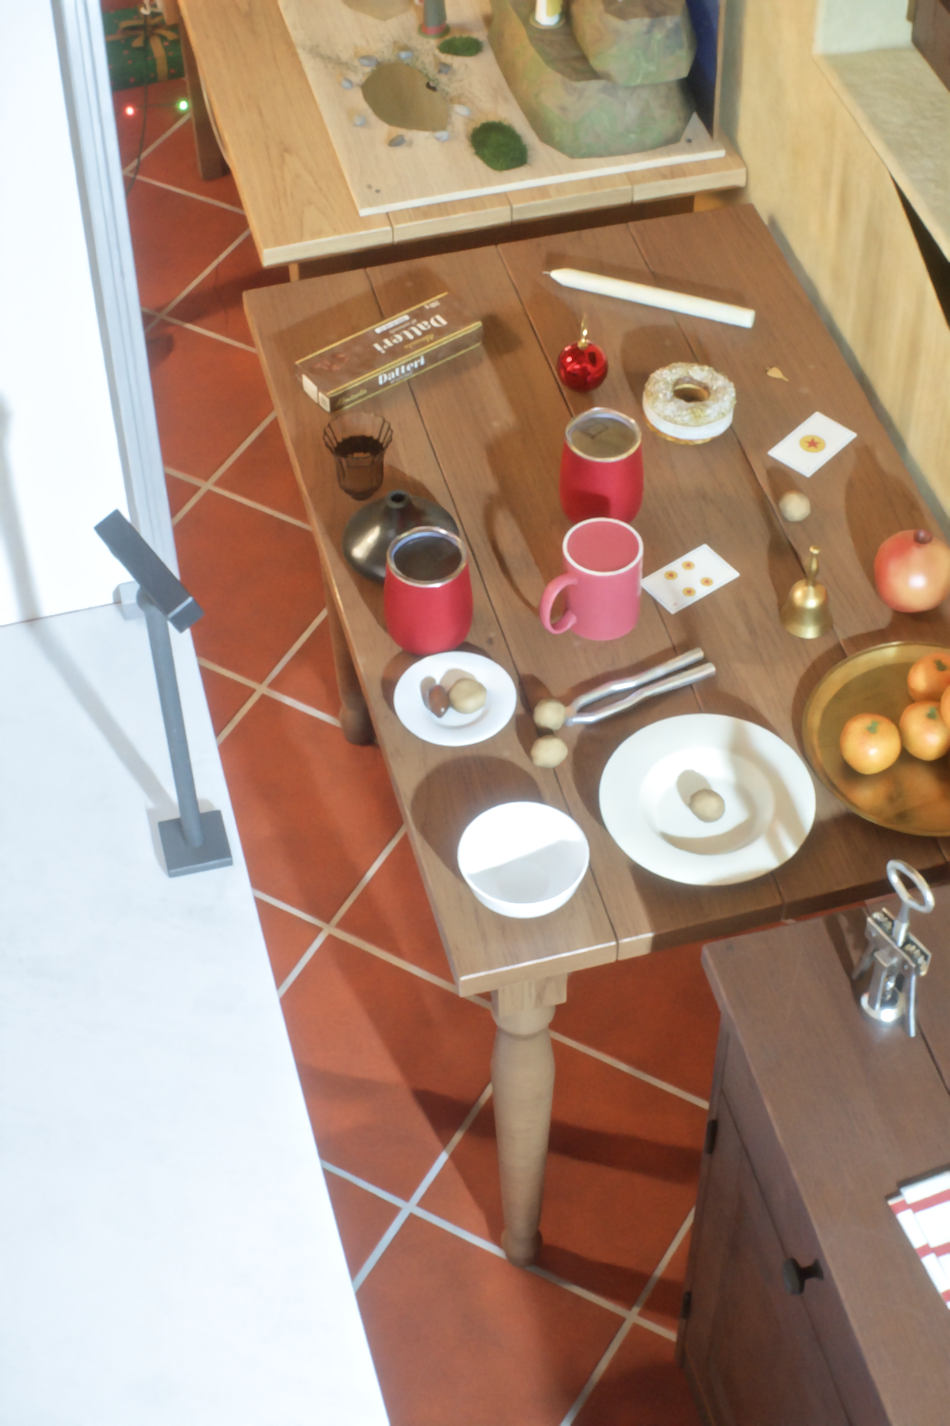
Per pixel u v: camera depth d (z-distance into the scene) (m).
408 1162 2.856
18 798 2.161
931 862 2.208
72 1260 1.846
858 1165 1.893
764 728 2.318
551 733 2.316
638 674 2.351
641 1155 2.860
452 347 2.670
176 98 4.339
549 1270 2.756
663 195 2.924
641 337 2.705
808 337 2.706
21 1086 1.956
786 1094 1.939
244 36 3.139
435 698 2.313
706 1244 2.373
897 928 1.896
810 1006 1.997
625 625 2.389
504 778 2.279
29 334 2.042
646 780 2.244
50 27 1.810
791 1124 1.920
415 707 2.325
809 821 2.199
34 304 2.019
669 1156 2.858
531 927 2.164
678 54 2.834
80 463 2.173
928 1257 1.828
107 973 2.033
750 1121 2.080
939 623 2.409
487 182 2.885
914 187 2.430
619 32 2.808
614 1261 2.763
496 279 2.777
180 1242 1.859
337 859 3.163
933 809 2.244
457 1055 2.958
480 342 2.697
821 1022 1.986
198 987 2.023
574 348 2.604
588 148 2.909
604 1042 2.969
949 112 2.523
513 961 2.139
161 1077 1.963
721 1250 2.308
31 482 2.174
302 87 3.052
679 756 2.264
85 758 2.192
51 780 2.175
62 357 2.072
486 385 2.652
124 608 2.292
